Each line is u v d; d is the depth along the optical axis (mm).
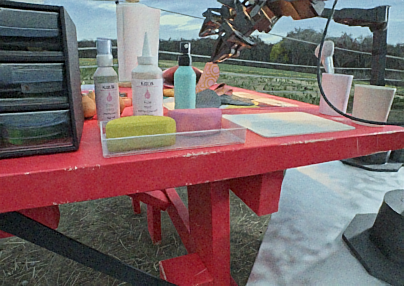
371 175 673
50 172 224
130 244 1209
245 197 422
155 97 372
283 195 558
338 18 660
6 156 239
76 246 351
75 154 262
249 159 310
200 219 525
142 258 1124
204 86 653
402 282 315
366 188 597
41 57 225
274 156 325
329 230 438
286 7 514
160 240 1211
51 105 242
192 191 553
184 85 392
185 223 795
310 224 455
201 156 283
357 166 726
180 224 836
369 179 648
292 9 511
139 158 258
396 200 377
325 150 361
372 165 721
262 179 372
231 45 595
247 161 310
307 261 365
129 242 1222
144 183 266
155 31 945
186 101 401
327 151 364
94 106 412
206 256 517
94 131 348
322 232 432
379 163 734
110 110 358
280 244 402
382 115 434
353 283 324
